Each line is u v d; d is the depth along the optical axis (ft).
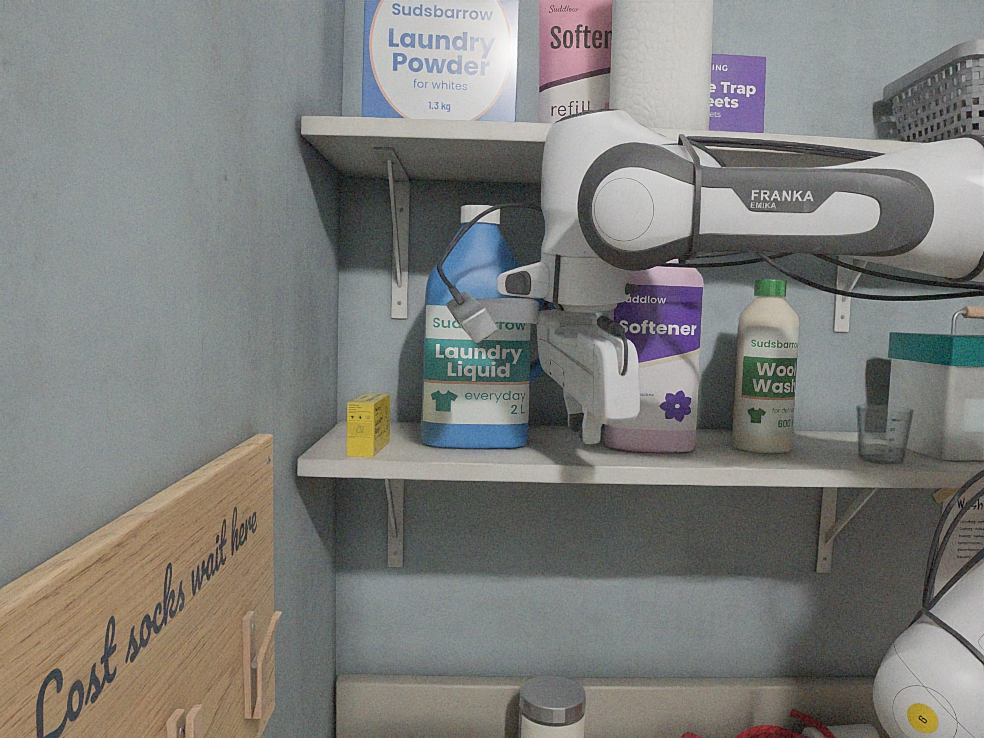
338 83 3.268
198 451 1.714
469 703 3.525
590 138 2.190
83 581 1.095
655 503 3.572
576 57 3.171
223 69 1.792
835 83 3.425
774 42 3.402
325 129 2.524
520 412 2.903
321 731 3.247
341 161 3.004
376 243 3.435
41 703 0.976
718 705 3.559
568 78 3.173
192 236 1.639
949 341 2.856
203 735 1.615
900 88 3.149
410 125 2.531
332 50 3.106
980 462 2.862
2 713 0.890
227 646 1.781
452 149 2.716
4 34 0.939
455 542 3.563
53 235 1.084
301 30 2.556
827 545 3.596
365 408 2.657
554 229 2.321
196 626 1.572
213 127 1.743
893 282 3.511
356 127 2.527
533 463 2.657
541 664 3.626
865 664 3.672
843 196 1.703
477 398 2.859
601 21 3.167
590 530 3.575
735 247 1.830
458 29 2.982
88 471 1.208
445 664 3.614
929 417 2.985
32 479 1.046
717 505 3.581
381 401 2.779
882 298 2.102
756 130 3.217
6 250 0.971
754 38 3.398
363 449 2.670
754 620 3.636
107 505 1.276
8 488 0.989
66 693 1.044
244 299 2.033
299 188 2.623
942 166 1.690
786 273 2.241
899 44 3.416
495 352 2.852
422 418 2.934
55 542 1.109
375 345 3.474
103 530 1.223
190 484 1.553
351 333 3.467
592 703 3.541
